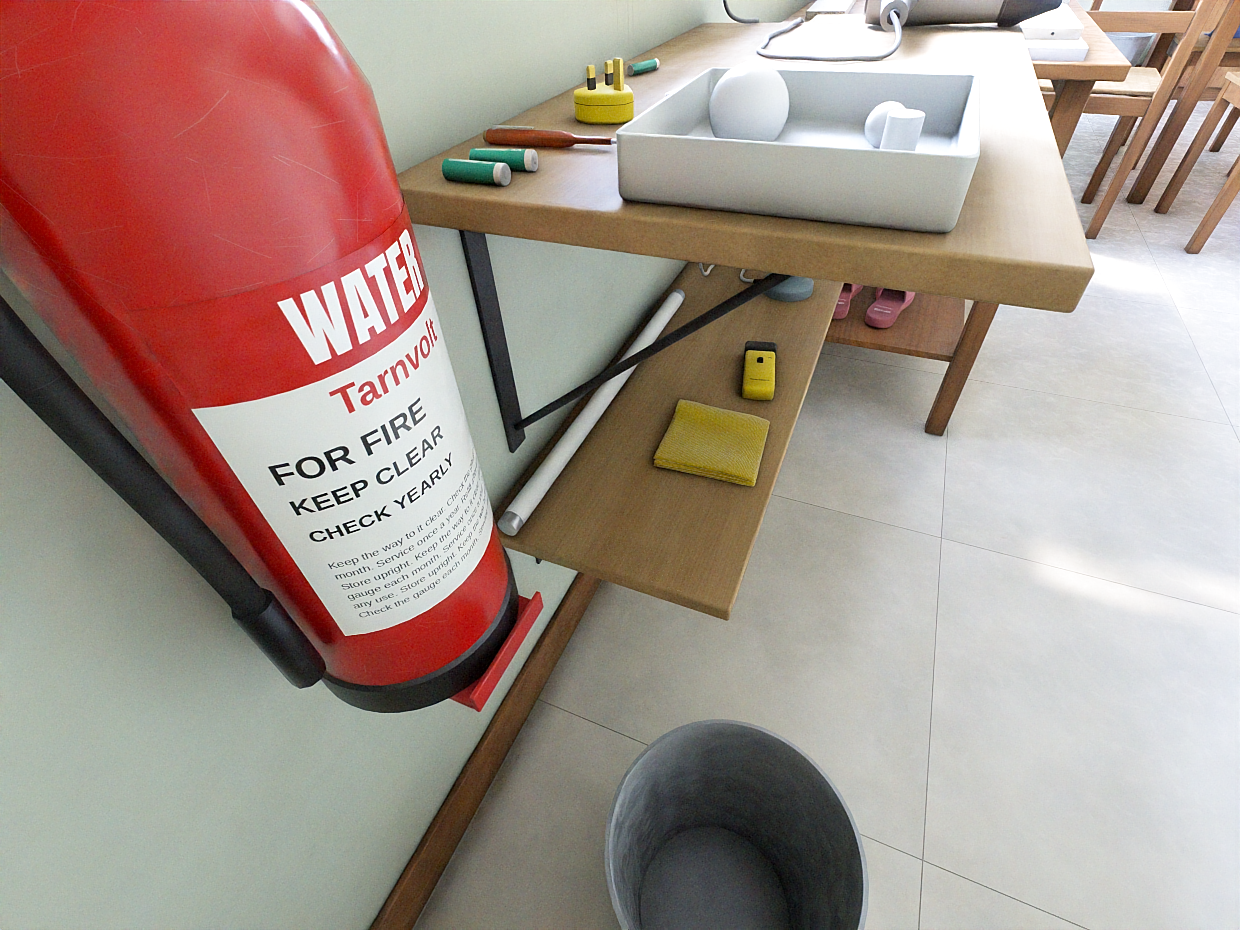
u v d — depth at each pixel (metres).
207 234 0.187
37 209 0.173
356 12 0.385
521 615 0.429
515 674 0.895
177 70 0.168
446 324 0.546
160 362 0.208
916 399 1.507
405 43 0.427
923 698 0.948
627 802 0.636
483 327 0.595
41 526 0.296
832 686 0.969
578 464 0.765
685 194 0.363
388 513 0.288
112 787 0.362
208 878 0.448
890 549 1.166
